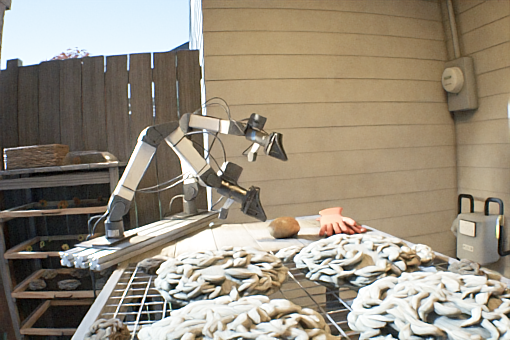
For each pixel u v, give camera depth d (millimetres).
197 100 2196
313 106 2295
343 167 2339
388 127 2387
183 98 2182
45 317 2022
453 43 2284
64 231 2088
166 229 1431
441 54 2441
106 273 1931
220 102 2194
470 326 415
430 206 2463
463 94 2233
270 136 1613
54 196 2071
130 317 1683
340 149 2330
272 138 1630
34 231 1999
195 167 1319
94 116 2096
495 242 2000
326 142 2314
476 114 2235
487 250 1990
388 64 2372
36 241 1938
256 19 2212
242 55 2209
